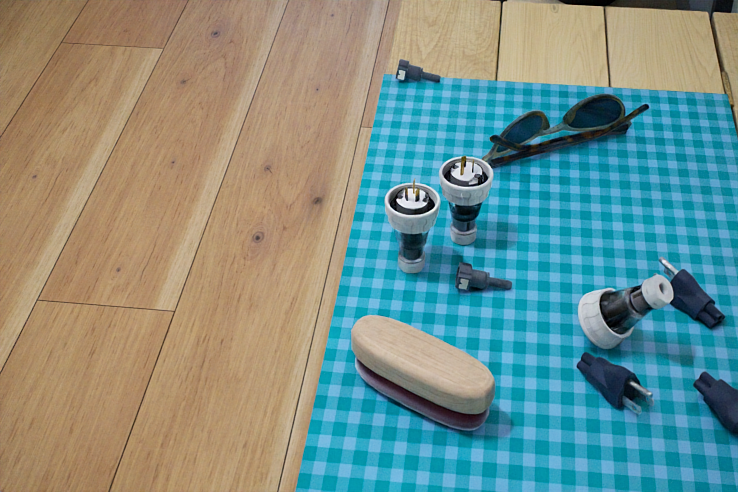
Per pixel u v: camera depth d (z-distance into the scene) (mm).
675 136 1075
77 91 2005
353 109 1954
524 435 799
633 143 1067
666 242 957
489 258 944
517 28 1236
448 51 1200
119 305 1585
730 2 1458
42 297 1599
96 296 1600
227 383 1471
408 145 1068
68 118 1940
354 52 2097
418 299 907
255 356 1508
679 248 951
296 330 1544
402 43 1214
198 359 1504
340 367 851
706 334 874
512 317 890
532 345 867
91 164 1839
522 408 818
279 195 1772
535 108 1113
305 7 2229
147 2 2250
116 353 1514
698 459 782
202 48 2113
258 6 2233
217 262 1653
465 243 954
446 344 806
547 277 925
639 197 1005
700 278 923
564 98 1126
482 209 994
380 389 821
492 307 899
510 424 807
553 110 1110
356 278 926
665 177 1026
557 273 929
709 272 928
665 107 1113
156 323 1557
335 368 850
